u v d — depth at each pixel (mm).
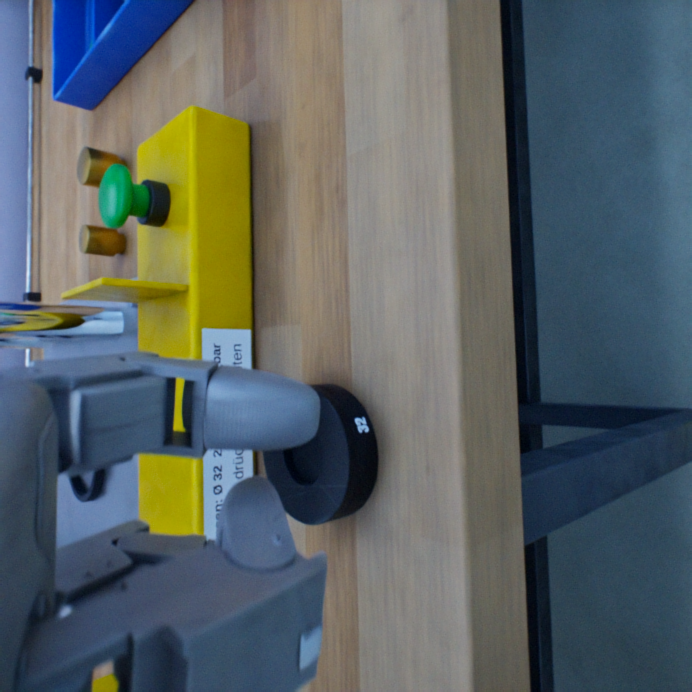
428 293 243
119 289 305
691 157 927
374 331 267
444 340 236
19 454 91
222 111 382
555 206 1105
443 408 235
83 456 129
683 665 921
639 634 973
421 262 246
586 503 394
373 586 264
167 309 339
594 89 1051
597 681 1026
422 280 245
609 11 1033
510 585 247
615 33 1024
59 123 685
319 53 303
